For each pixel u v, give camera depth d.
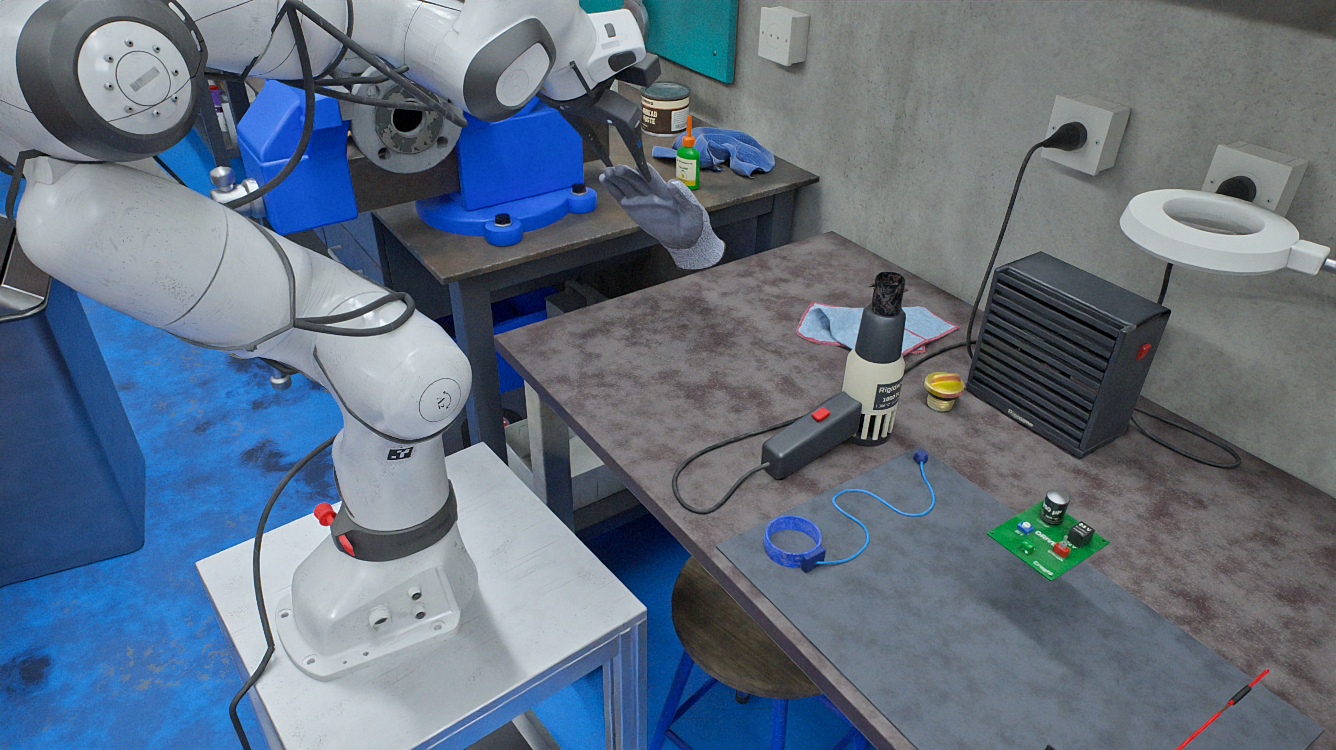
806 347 1.373
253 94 4.025
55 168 0.620
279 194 1.288
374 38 0.906
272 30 0.694
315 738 0.900
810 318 1.390
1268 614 0.957
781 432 1.123
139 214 0.641
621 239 1.559
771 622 0.938
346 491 0.928
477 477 1.226
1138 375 1.129
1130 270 1.251
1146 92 1.158
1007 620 0.939
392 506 0.924
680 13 1.848
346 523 0.953
